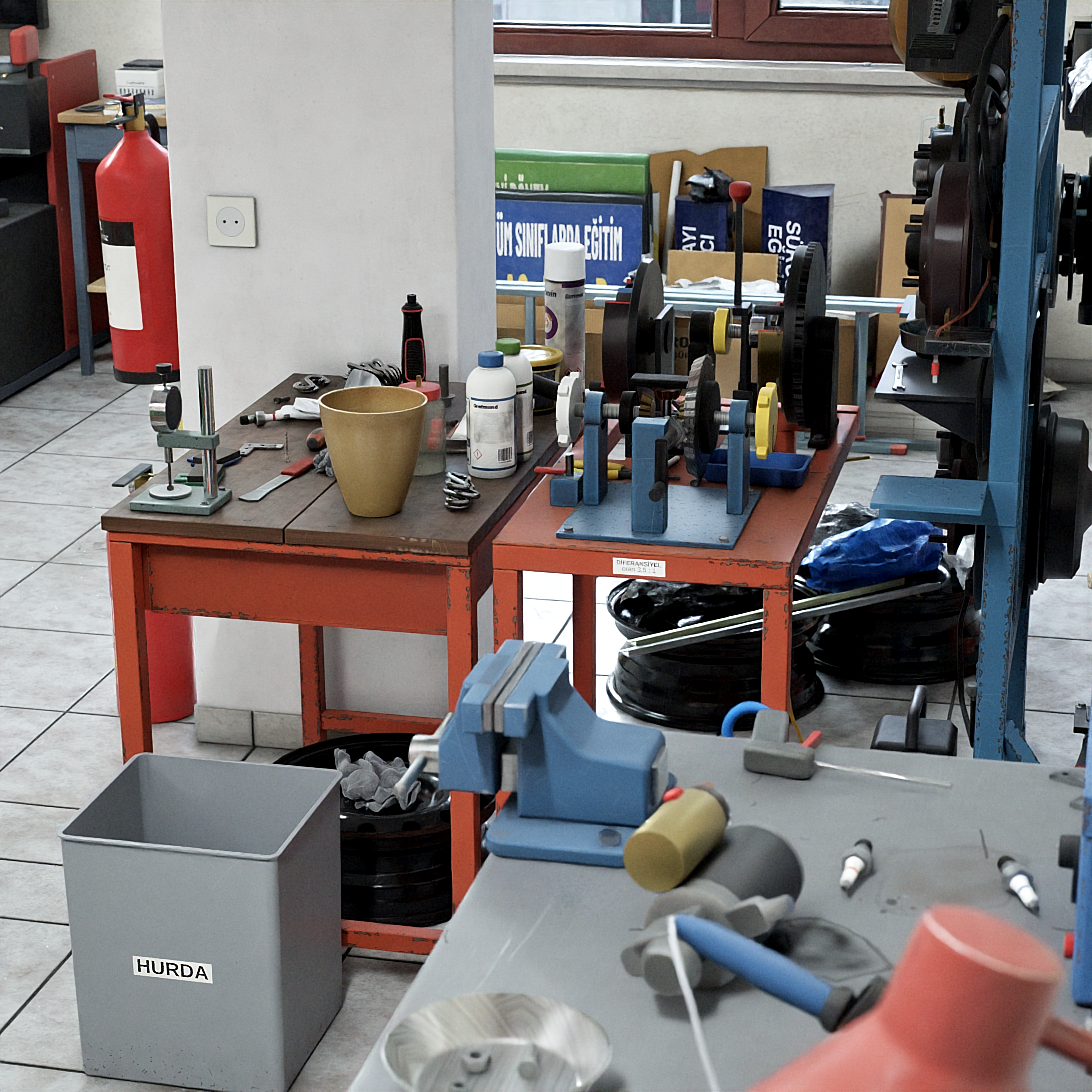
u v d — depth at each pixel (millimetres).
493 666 1984
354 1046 3395
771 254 6597
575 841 1929
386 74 3965
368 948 3514
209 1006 3237
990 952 830
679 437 3274
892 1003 849
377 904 3724
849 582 4628
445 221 4018
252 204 4077
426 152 3990
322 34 3969
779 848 1792
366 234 4057
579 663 4136
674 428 3269
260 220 4092
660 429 3227
